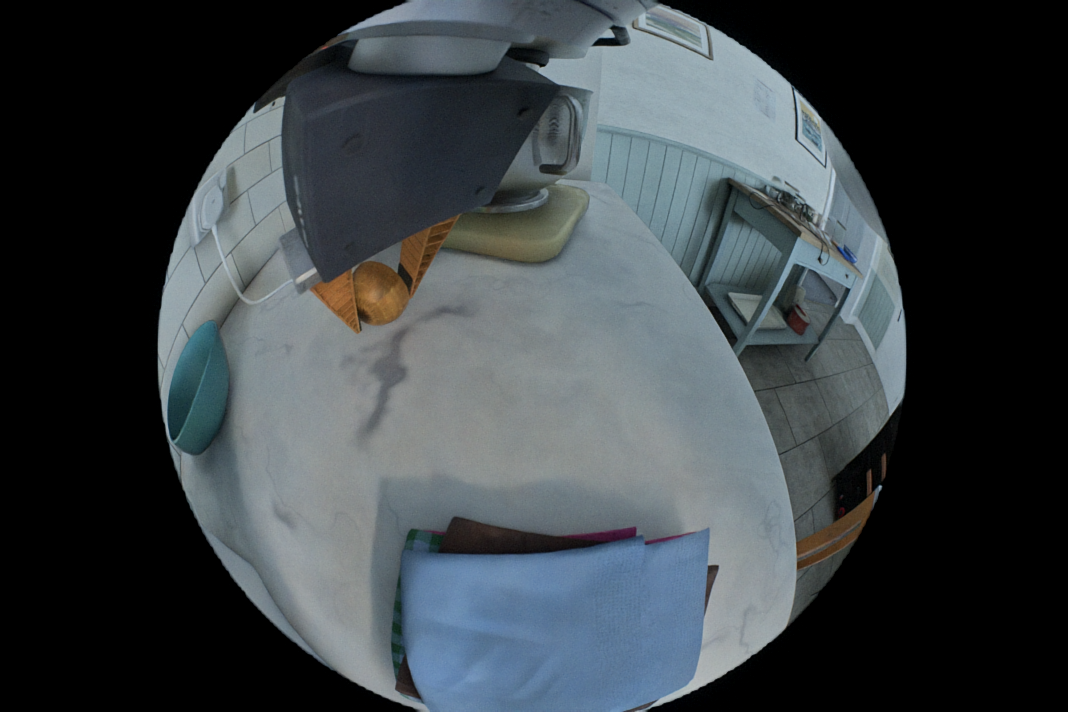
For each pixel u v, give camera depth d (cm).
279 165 27.5
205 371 10.6
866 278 136.3
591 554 10.6
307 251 8.8
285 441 15.1
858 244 152.2
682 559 10.5
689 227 132.7
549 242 27.0
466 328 23.0
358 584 10.0
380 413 17.6
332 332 22.3
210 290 18.7
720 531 12.7
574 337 22.7
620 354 21.8
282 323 23.1
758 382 133.8
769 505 13.1
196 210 8.2
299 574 9.0
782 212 81.1
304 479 13.7
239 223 22.3
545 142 22.1
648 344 22.6
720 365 21.4
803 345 158.0
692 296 27.4
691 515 13.7
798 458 99.8
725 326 163.1
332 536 11.7
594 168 110.7
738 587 9.6
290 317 23.7
